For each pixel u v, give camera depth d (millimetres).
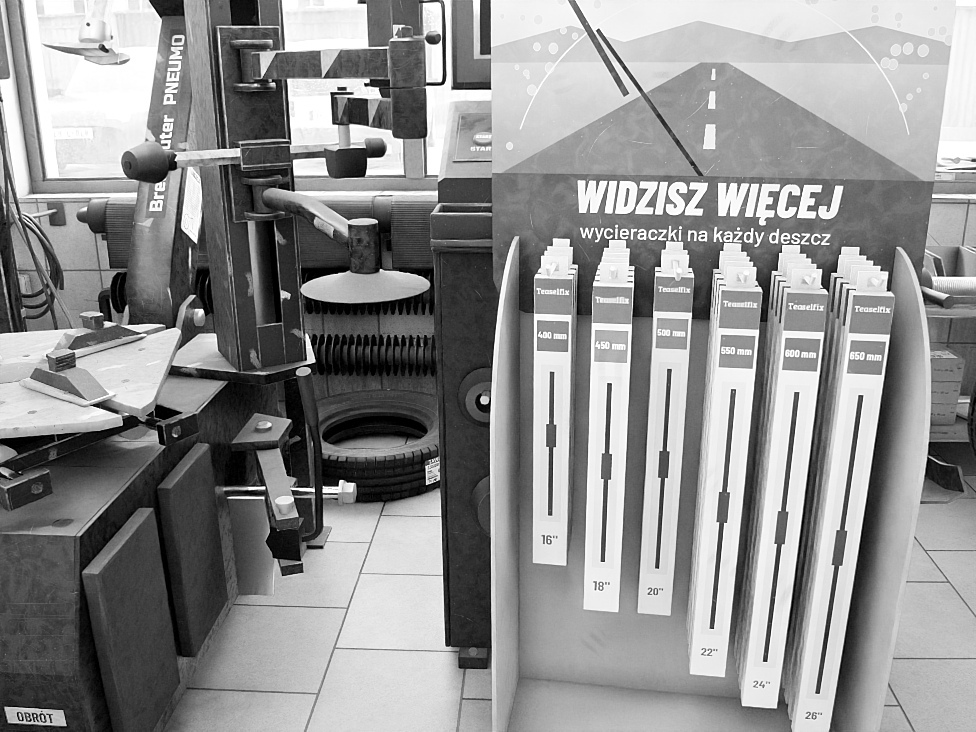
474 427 1675
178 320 2118
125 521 1444
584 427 1410
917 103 1176
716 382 1182
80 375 1412
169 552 1598
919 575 2121
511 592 1423
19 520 1338
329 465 2485
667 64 1214
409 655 1856
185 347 2088
